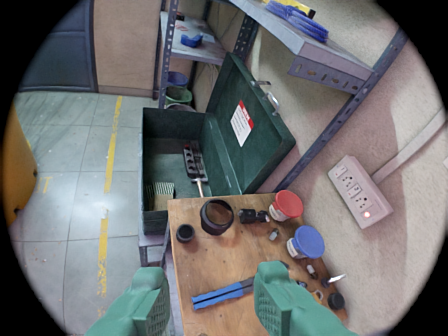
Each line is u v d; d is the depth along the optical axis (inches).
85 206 51.30
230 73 43.97
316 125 26.25
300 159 28.35
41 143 58.03
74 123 67.58
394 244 17.09
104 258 45.14
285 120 32.11
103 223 50.20
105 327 2.41
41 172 52.38
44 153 56.35
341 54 15.76
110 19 61.77
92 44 66.31
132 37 69.07
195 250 20.61
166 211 31.38
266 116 31.70
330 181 24.36
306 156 25.37
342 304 20.41
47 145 58.41
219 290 18.46
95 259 44.34
